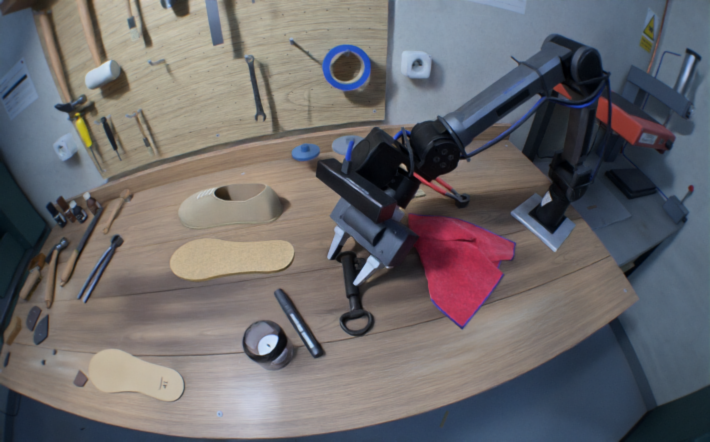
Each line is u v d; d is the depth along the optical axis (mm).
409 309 425
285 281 463
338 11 467
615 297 400
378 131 349
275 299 438
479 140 812
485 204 595
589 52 216
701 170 501
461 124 325
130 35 355
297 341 389
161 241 528
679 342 624
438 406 316
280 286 456
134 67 416
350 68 581
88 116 441
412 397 328
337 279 466
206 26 416
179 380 324
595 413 834
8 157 358
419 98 693
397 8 491
